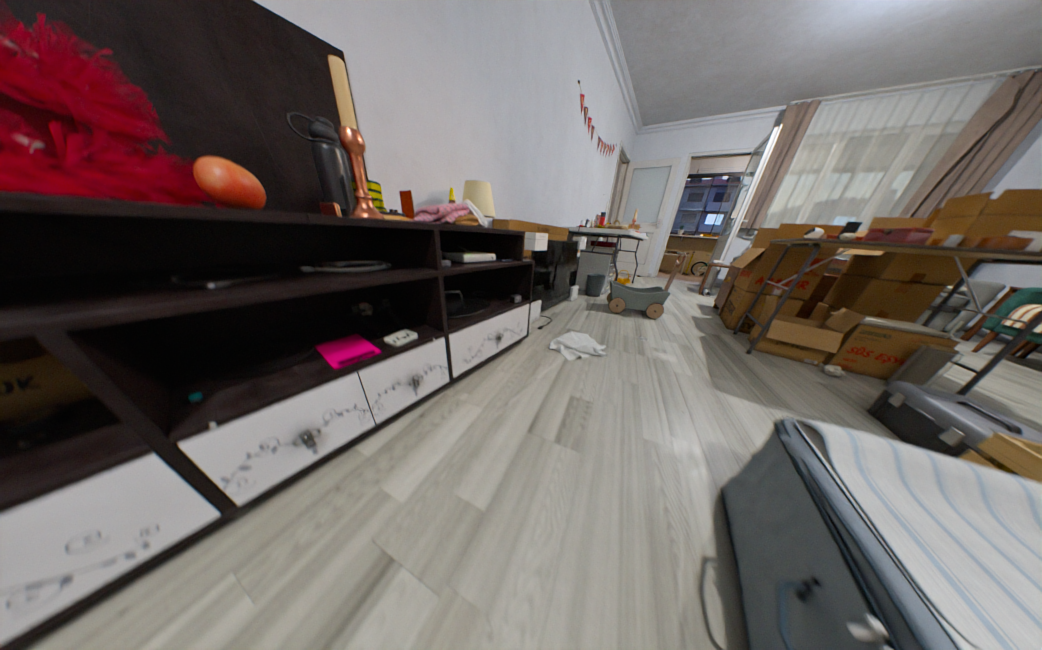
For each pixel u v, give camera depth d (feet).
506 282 4.205
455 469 1.975
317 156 2.021
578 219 9.008
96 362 0.911
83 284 1.207
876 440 1.127
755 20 5.758
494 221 4.879
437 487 1.820
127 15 1.381
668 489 1.907
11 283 1.149
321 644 1.061
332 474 1.845
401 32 2.657
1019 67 6.069
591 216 10.150
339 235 2.592
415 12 2.704
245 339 2.122
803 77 7.462
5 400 1.107
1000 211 2.909
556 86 5.424
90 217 1.401
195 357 1.790
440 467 1.982
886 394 2.834
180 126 1.657
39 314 0.819
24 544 0.862
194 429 1.185
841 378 3.853
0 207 0.680
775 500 1.273
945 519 0.880
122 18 1.371
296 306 2.570
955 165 7.181
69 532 0.942
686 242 17.735
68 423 1.139
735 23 5.901
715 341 5.101
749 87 8.235
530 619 1.191
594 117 7.591
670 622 1.200
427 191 3.576
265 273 1.726
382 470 1.914
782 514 1.185
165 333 1.780
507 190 5.111
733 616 1.225
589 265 8.644
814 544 0.967
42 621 0.941
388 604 1.205
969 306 6.328
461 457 2.088
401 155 3.099
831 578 0.859
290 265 2.110
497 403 2.801
